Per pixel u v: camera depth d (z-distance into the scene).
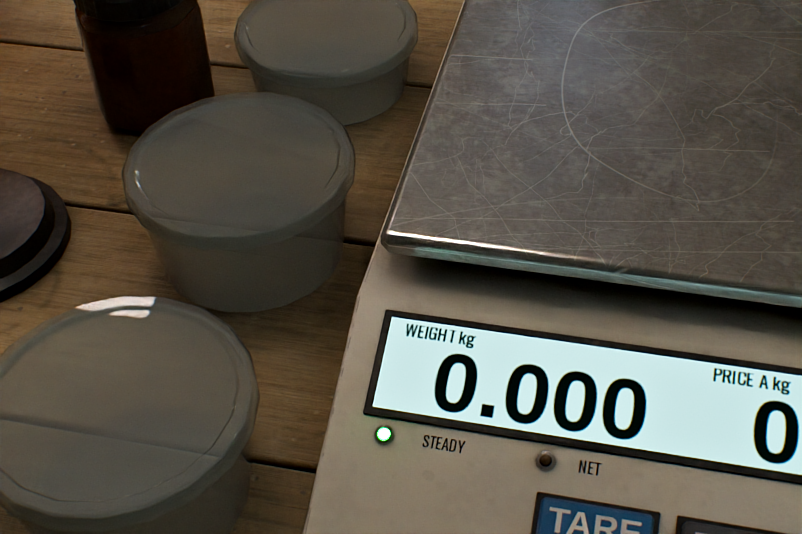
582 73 0.484
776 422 0.382
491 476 0.387
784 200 0.421
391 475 0.391
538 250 0.407
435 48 0.678
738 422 0.384
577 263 0.404
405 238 0.415
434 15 0.704
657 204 0.422
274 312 0.524
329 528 0.385
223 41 0.690
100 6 0.568
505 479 0.386
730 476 0.378
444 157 0.446
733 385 0.389
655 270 0.399
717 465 0.379
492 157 0.445
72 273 0.547
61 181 0.598
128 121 0.616
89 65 0.611
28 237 0.543
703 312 0.409
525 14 0.519
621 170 0.437
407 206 0.425
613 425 0.388
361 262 0.546
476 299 0.417
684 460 0.381
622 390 0.393
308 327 0.516
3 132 0.630
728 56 0.490
